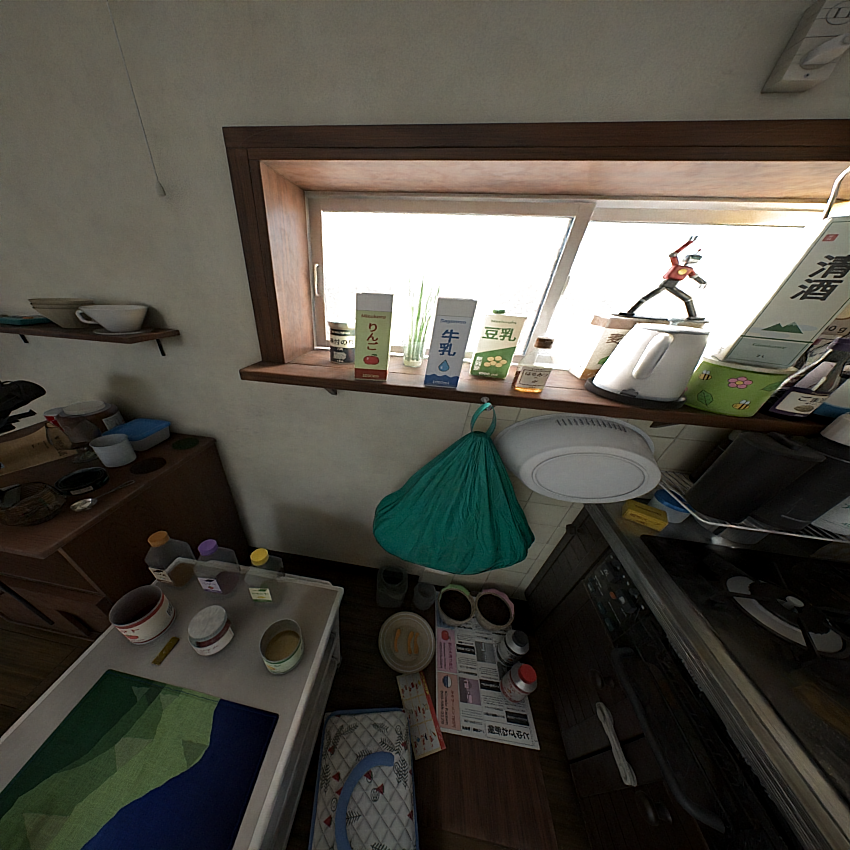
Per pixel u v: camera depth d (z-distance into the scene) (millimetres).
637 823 519
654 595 533
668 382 543
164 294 691
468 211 660
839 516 542
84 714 461
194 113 500
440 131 454
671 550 621
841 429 478
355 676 902
